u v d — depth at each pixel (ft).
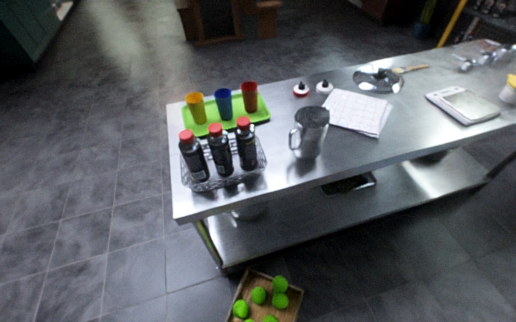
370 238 4.830
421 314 3.976
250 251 4.111
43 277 4.612
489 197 5.307
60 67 10.021
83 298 4.346
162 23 12.676
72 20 13.533
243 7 12.489
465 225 4.920
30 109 8.182
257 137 2.777
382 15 10.738
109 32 12.198
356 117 3.177
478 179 4.849
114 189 5.877
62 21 13.047
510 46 4.050
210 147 2.336
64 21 13.261
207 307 4.172
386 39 10.405
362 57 9.496
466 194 5.379
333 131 3.098
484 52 3.983
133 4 14.887
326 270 4.477
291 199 4.734
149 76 9.250
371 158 2.782
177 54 10.329
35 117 7.881
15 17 9.217
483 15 7.620
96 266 4.703
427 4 9.444
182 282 4.449
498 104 3.303
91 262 4.757
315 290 4.271
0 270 4.732
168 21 12.822
